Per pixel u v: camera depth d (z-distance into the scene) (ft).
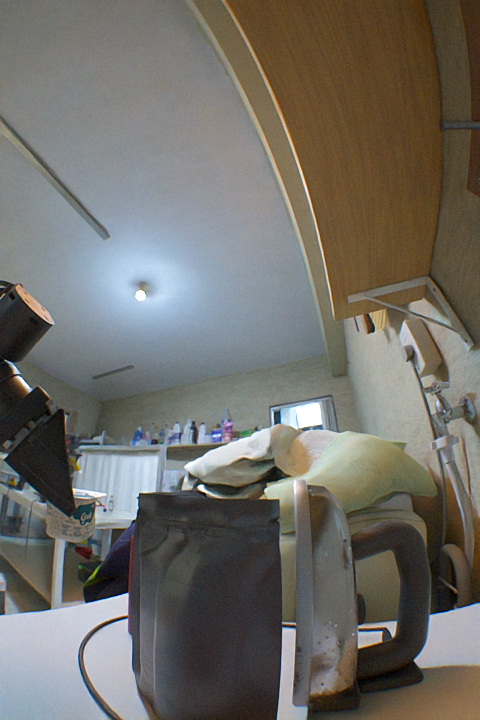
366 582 0.930
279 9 0.242
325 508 0.622
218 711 0.189
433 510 1.386
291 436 2.352
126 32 1.386
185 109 2.609
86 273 5.540
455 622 0.348
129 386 11.480
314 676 0.262
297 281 5.815
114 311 6.852
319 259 4.069
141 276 5.735
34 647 0.323
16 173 3.020
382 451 1.332
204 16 1.017
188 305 6.667
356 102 0.473
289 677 0.357
